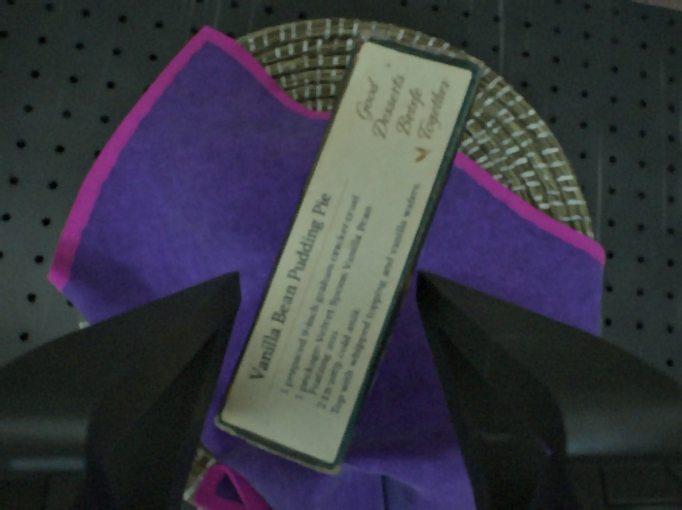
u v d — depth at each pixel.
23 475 0.069
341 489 0.234
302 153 0.274
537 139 0.322
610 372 0.079
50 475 0.069
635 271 0.395
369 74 0.136
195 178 0.270
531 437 0.109
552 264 0.315
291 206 0.271
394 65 0.136
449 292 0.122
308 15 0.388
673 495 0.069
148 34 0.370
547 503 0.077
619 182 0.403
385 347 0.142
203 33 0.301
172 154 0.277
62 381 0.075
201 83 0.289
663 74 0.422
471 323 0.105
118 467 0.102
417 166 0.131
